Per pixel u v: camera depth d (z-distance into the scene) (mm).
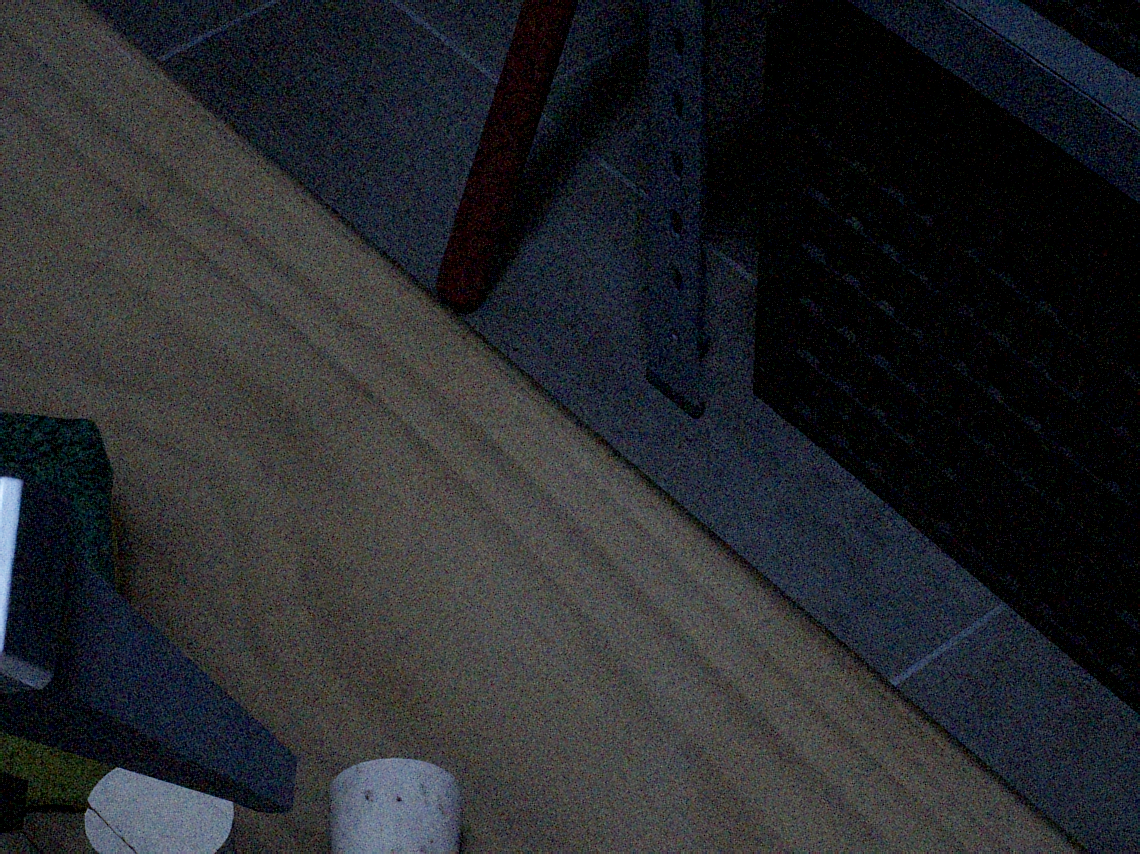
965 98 1553
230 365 550
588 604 511
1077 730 1447
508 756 490
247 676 502
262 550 520
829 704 496
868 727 493
